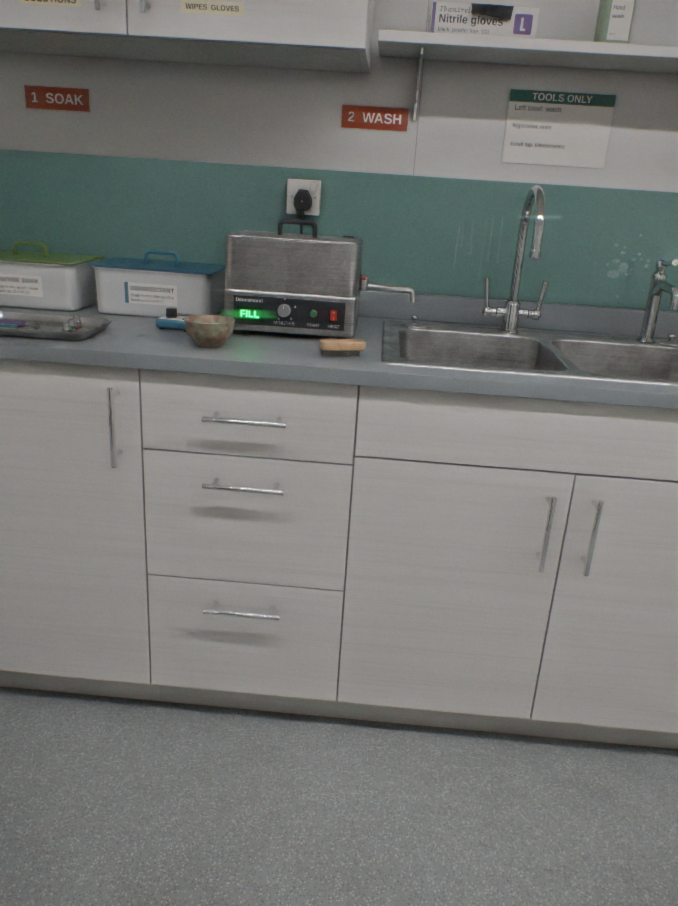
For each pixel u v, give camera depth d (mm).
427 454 1449
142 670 1673
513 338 1817
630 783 1622
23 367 1440
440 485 1470
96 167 1890
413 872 1376
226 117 1833
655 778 1641
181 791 1523
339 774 1594
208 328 1443
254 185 1881
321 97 1804
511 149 1814
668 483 1438
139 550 1565
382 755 1656
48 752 1603
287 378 1393
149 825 1439
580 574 1519
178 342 1514
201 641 1636
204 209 1909
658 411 1390
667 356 1807
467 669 1617
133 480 1509
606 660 1586
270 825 1456
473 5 1568
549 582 1530
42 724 1682
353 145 1837
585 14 1708
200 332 1448
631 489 1447
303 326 1600
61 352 1403
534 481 1454
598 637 1568
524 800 1557
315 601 1581
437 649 1604
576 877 1387
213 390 1431
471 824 1489
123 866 1350
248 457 1478
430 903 1318
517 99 1775
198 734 1683
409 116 1806
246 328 1612
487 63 1756
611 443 1417
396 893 1332
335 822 1473
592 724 1646
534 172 1832
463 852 1424
